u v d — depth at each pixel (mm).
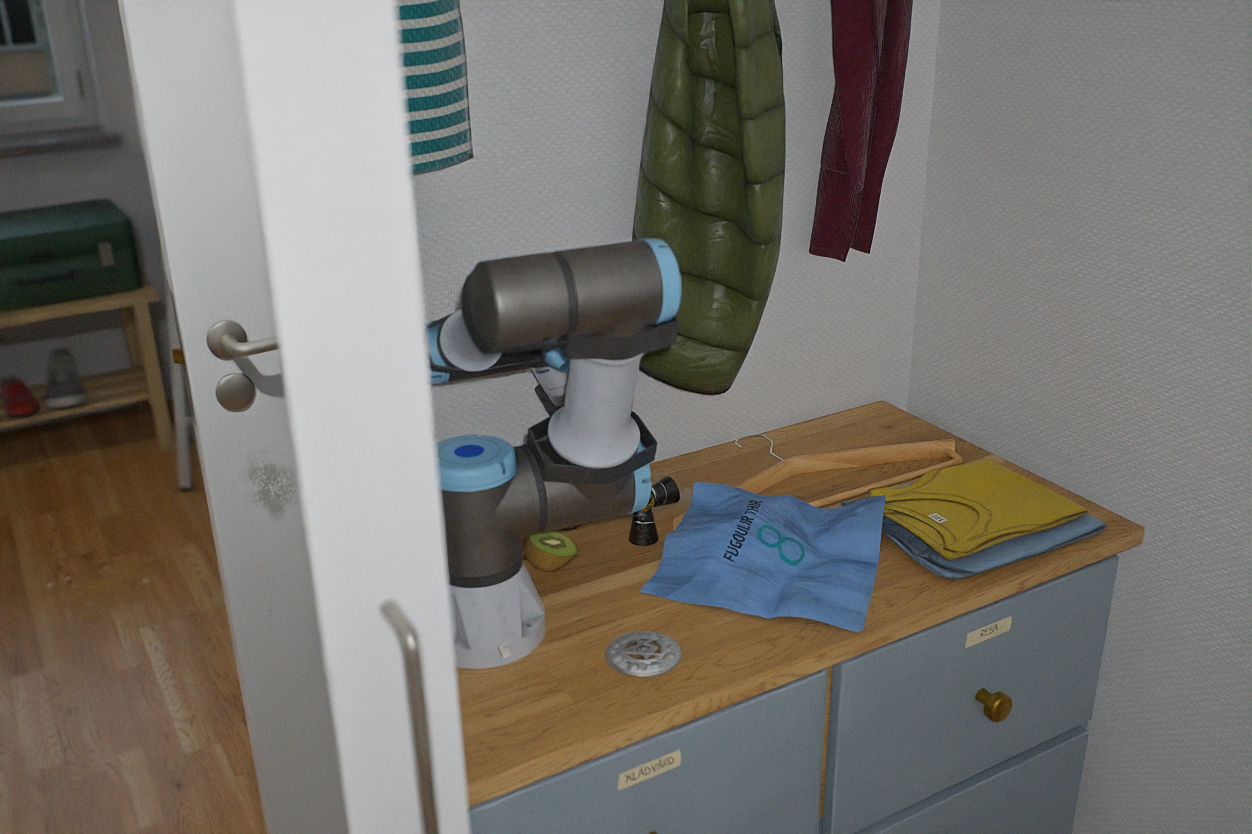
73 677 587
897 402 1814
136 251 534
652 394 1575
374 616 667
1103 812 1655
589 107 1386
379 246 595
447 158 1226
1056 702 1448
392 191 588
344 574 648
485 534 1138
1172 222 1362
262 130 547
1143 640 1529
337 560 643
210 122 531
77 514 561
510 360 1206
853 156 1478
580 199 1421
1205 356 1362
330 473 624
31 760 591
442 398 1419
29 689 578
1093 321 1488
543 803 1075
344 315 598
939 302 1718
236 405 581
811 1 1489
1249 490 1350
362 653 672
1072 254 1494
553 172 1391
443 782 733
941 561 1319
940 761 1367
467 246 1368
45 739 591
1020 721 1422
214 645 619
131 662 600
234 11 524
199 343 562
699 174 1388
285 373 590
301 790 678
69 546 564
